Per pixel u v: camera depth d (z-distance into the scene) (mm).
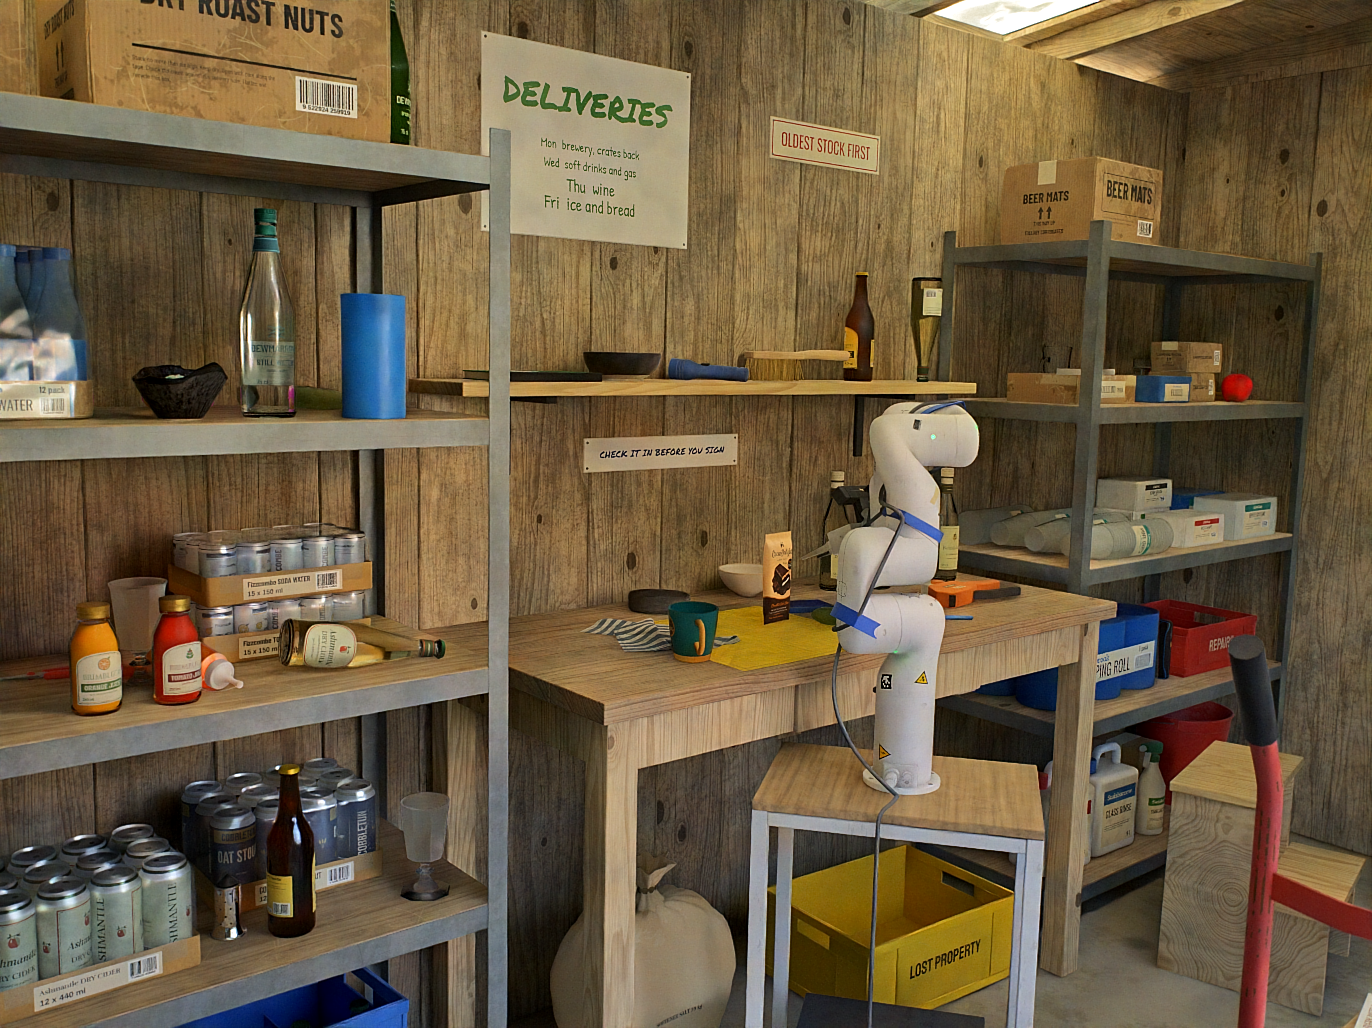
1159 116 3742
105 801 2021
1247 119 3699
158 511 2023
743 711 2105
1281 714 3671
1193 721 3572
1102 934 3048
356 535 2003
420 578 2340
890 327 3089
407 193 2078
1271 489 3714
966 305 3266
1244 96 3701
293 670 1866
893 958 2568
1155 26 3235
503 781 1950
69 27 1602
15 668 1841
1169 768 3631
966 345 3285
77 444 1504
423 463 2316
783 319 2856
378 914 1914
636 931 2294
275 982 1745
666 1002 2316
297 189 2089
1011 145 3311
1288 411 3487
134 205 1948
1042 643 2644
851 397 3028
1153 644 3305
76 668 1606
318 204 2134
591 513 2573
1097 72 3522
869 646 1969
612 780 1928
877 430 2004
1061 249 2901
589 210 2484
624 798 1947
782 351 2865
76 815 1995
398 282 2244
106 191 1920
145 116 1511
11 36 1486
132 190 1944
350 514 2235
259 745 2176
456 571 2386
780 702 2159
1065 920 2809
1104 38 3349
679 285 2652
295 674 1843
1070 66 3436
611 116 2492
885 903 3038
